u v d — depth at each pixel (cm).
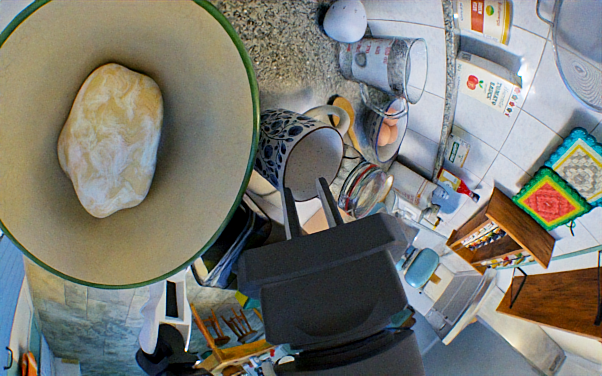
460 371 104.1
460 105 27.8
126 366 126.2
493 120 21.8
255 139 13.7
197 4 5.4
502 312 36.9
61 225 6.7
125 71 7.2
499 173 29.2
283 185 18.0
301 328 8.5
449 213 70.2
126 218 13.9
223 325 236.9
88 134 6.3
